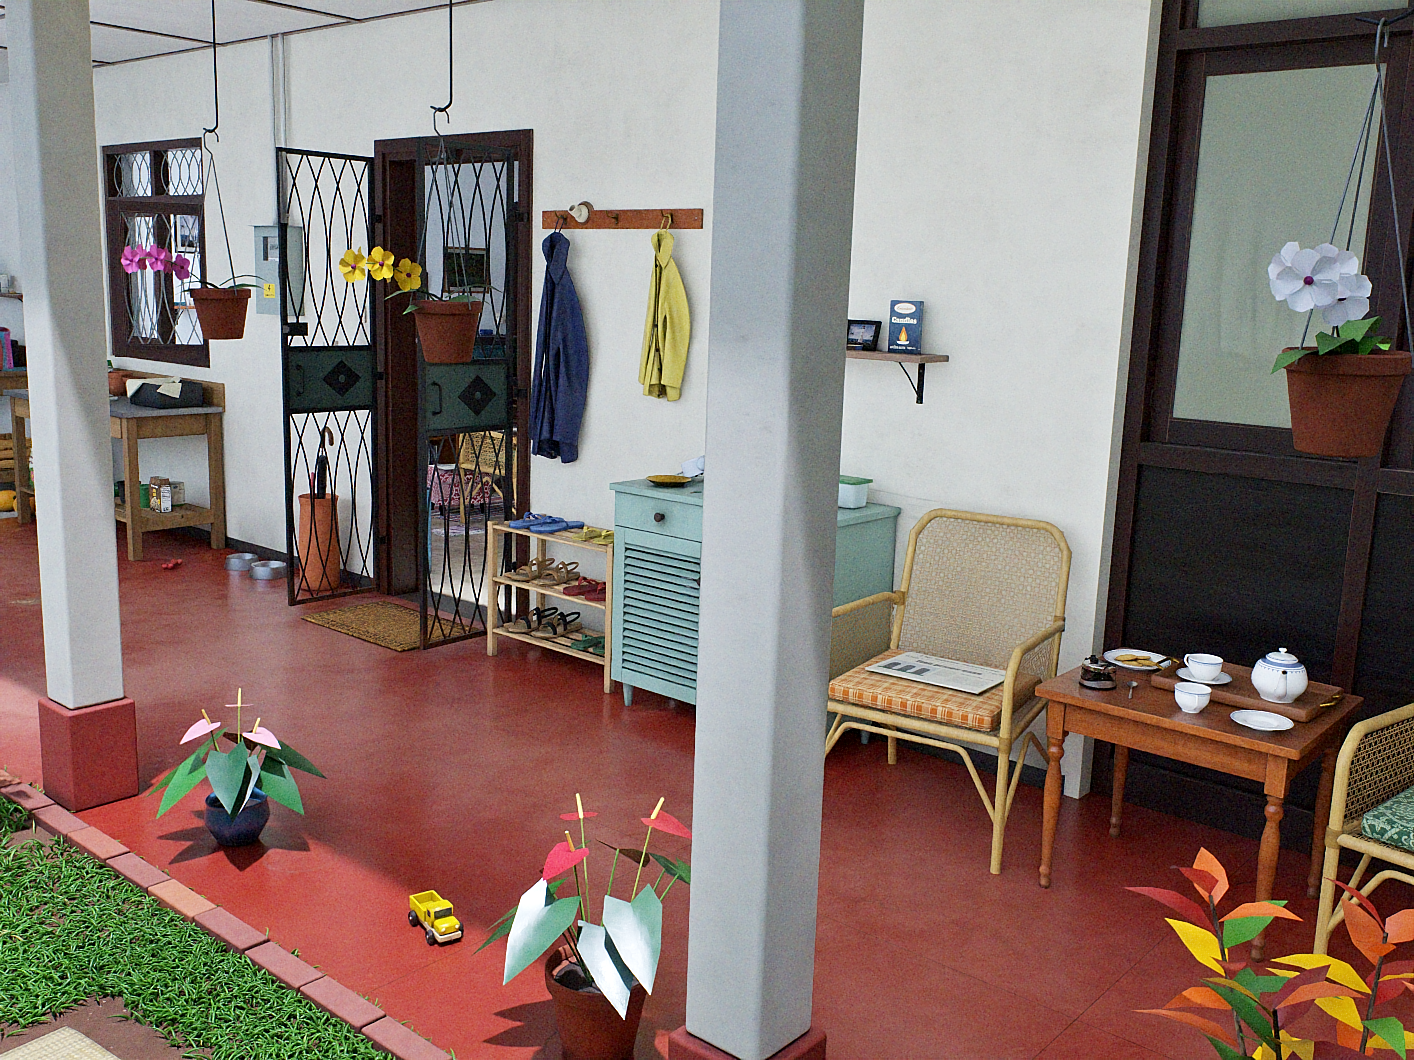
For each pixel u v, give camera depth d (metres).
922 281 4.248
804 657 2.057
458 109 5.633
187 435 7.138
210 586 6.440
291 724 4.529
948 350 4.216
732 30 1.904
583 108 5.147
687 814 3.880
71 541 3.636
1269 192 3.665
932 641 4.161
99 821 3.690
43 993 2.789
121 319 7.119
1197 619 3.896
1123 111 3.754
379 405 6.235
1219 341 3.803
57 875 3.321
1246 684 3.441
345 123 6.170
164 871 3.400
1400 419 3.507
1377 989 1.896
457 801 3.917
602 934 2.505
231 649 5.392
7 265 8.816
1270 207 3.668
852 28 1.915
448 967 2.977
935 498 4.313
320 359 5.911
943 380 4.241
